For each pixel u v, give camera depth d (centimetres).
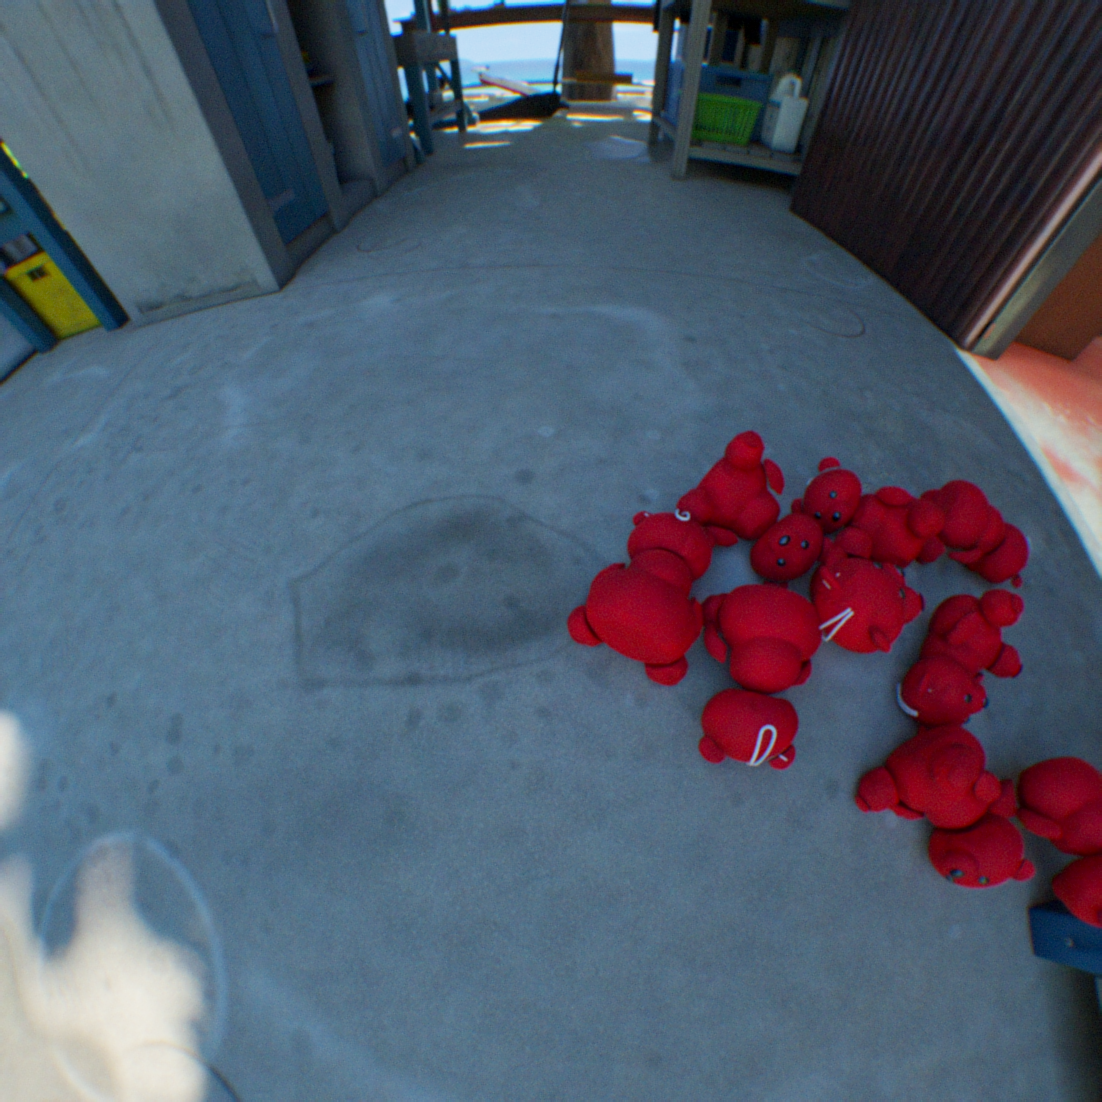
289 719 38.5
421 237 95.7
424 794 35.3
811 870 30.2
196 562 48.0
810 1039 22.9
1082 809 21.3
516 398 59.2
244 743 37.2
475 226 97.6
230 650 42.1
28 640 42.7
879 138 69.2
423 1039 24.8
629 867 31.8
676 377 61.1
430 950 28.6
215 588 46.0
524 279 78.6
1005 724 34.0
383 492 51.7
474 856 32.6
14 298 78.6
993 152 46.9
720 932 28.5
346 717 38.6
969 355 70.0
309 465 54.9
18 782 33.1
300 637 42.7
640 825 33.5
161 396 68.5
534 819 34.1
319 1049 23.8
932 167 59.9
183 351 77.1
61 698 38.7
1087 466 53.7
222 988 25.6
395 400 60.4
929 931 25.7
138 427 64.2
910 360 66.8
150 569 47.8
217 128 53.2
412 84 132.4
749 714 30.2
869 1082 20.2
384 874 31.8
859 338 69.5
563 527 48.2
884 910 27.4
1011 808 26.9
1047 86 33.9
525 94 207.8
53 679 39.9
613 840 33.0
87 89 40.2
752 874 30.6
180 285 80.6
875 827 31.2
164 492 54.7
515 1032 25.2
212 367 71.4
